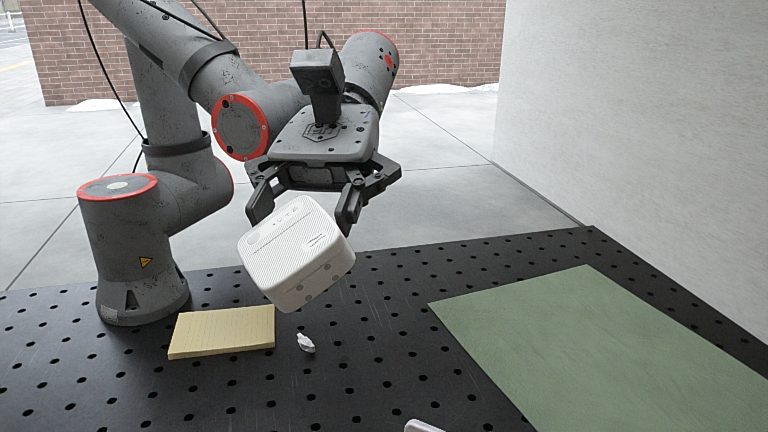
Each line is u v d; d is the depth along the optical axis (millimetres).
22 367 669
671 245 2202
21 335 734
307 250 394
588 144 2725
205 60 549
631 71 2341
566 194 2982
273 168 472
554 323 769
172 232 800
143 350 707
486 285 875
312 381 653
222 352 702
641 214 2372
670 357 693
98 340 726
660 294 847
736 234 1869
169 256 795
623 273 913
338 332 751
